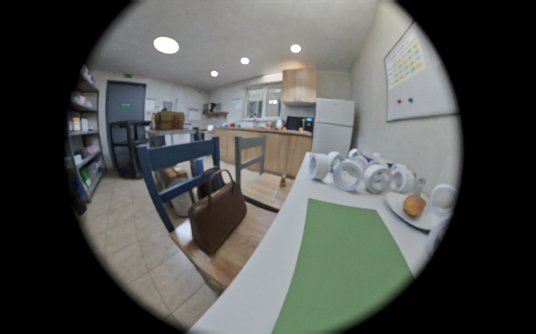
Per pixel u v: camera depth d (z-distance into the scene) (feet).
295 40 3.228
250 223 1.435
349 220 0.545
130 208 1.880
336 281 0.199
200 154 1.503
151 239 1.398
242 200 1.510
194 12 1.506
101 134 2.501
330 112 4.015
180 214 2.458
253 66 5.930
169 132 2.523
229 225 1.139
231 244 1.031
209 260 0.754
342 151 4.027
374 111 2.367
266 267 0.318
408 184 0.563
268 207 2.015
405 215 0.377
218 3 1.399
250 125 8.574
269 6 1.663
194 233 0.833
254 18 2.200
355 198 0.807
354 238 0.393
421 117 0.655
